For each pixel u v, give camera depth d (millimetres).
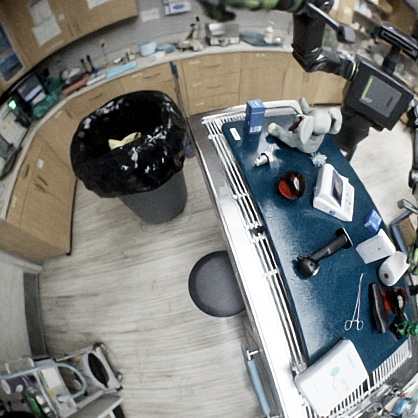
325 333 374
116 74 1247
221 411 858
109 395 894
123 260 1452
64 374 929
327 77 1752
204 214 1595
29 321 1004
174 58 1299
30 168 1037
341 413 242
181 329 1197
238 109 818
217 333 1173
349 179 580
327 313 398
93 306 1273
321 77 1752
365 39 1474
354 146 903
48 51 848
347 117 714
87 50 1240
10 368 342
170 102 874
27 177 995
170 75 1469
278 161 626
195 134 749
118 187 776
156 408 870
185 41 1287
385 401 194
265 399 469
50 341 1076
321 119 477
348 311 389
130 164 705
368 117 558
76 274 1400
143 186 843
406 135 2075
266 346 401
